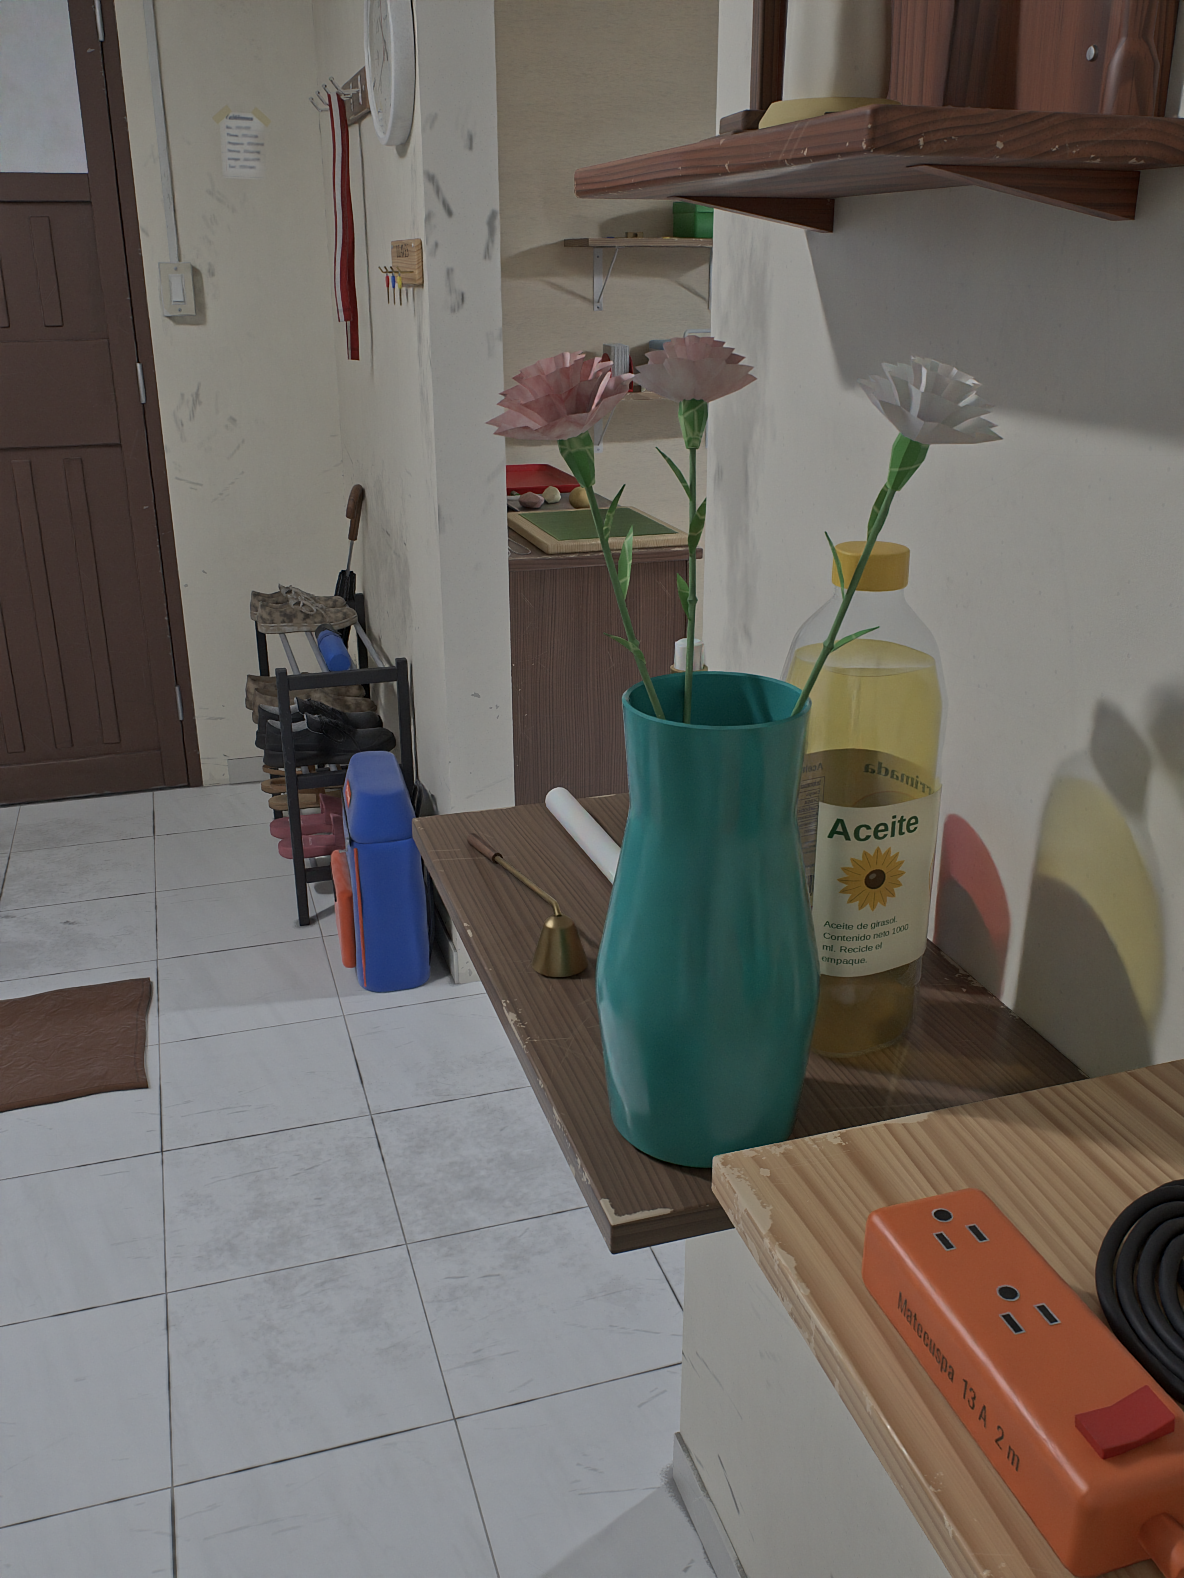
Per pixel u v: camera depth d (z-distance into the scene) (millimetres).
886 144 515
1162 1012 650
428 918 2836
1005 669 743
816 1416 1126
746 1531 1334
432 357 2176
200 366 3221
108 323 3128
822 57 671
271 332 3242
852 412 874
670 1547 1455
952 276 748
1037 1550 379
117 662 3424
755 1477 1290
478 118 2069
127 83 2967
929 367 514
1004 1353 404
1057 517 684
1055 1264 489
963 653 782
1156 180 589
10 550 3252
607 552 535
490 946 845
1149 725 636
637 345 3526
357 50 2517
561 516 2735
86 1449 1575
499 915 885
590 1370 1692
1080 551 670
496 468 2272
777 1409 1213
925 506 803
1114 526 643
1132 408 621
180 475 3294
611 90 3282
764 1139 633
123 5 2913
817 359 912
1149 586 625
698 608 3847
